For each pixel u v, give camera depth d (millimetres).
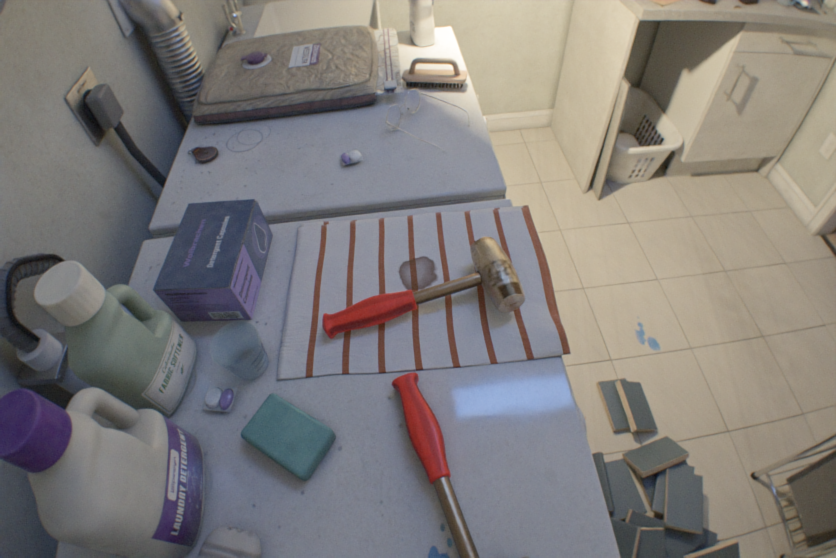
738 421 1435
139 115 979
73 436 326
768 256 1854
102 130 829
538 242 699
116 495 343
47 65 676
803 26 1431
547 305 627
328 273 686
